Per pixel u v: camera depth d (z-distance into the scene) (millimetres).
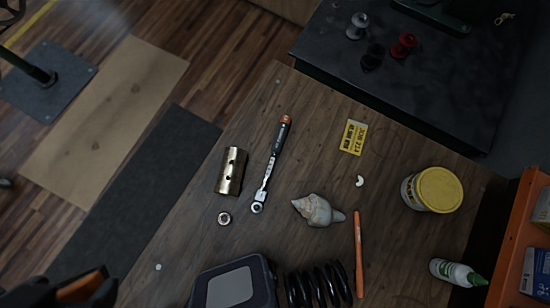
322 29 814
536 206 437
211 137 1541
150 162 1488
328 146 610
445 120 749
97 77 1626
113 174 1462
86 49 1684
